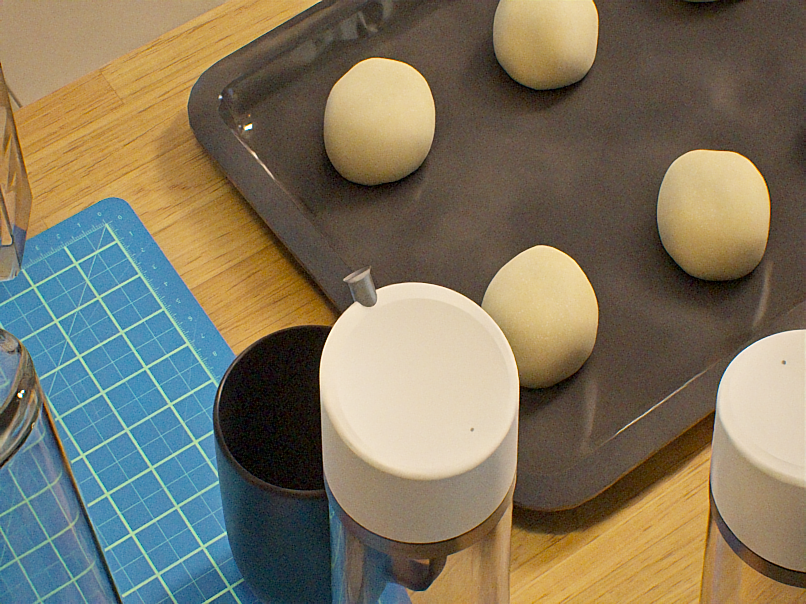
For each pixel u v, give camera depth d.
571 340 1.212
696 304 1.262
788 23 1.391
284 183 1.320
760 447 0.889
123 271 1.281
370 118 1.297
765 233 1.264
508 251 1.287
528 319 1.209
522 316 1.210
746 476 0.892
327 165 1.328
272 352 1.117
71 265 1.284
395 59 1.379
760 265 1.278
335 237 1.295
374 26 1.382
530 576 1.160
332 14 1.370
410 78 1.315
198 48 1.388
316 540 1.075
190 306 1.265
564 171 1.322
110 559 1.167
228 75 1.341
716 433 0.911
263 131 1.345
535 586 1.156
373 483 0.898
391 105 1.301
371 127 1.297
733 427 0.897
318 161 1.330
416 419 0.909
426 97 1.314
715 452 0.915
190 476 1.197
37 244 1.294
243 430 1.128
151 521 1.180
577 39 1.345
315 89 1.364
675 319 1.256
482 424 0.905
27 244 1.294
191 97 1.331
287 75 1.357
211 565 1.164
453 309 0.930
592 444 1.207
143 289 1.273
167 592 1.154
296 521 1.067
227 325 1.260
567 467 1.198
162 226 1.303
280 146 1.338
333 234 1.297
